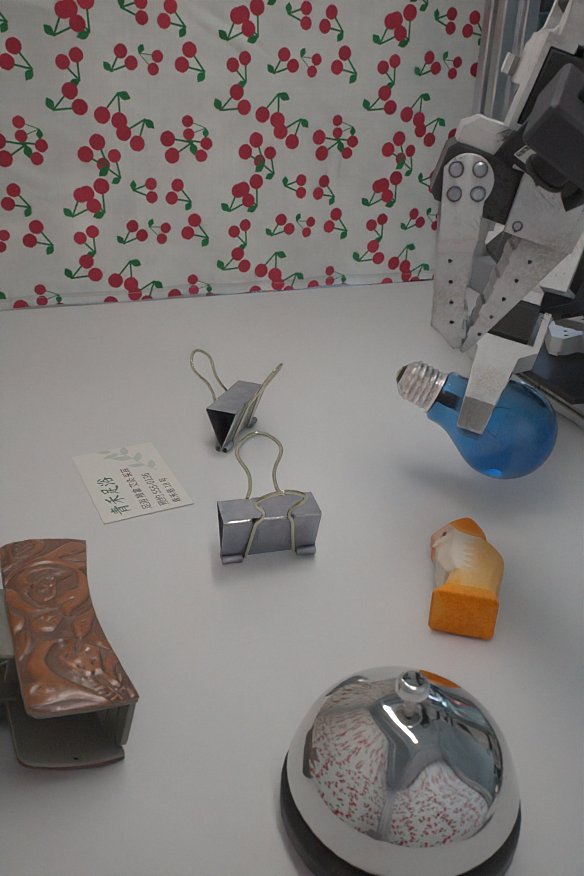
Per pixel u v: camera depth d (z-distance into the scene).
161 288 0.815
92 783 0.285
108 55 0.700
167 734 0.305
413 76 0.794
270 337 0.717
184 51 0.723
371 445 0.529
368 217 0.849
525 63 0.317
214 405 0.507
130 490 0.467
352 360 0.670
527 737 0.308
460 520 0.400
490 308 0.359
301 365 0.657
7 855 0.259
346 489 0.476
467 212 0.330
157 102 0.734
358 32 0.762
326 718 0.262
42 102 0.704
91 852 0.260
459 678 0.336
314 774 0.251
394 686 0.253
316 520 0.399
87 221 0.761
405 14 0.764
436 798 0.236
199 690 0.326
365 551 0.419
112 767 0.291
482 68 0.799
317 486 0.479
